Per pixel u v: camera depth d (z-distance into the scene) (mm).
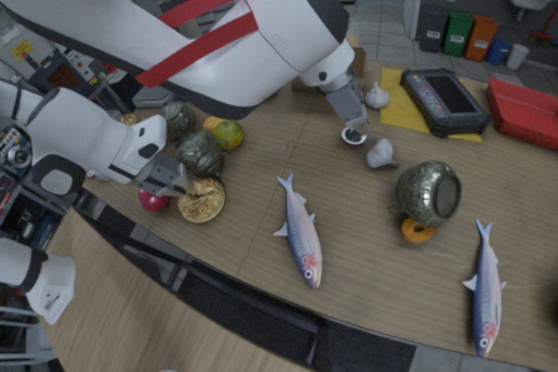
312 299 334
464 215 318
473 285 247
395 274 314
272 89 203
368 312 298
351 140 441
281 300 1143
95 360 342
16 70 1241
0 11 924
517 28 1252
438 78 455
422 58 1875
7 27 1027
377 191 397
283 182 461
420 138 426
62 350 368
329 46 159
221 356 310
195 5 153
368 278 325
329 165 456
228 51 165
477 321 211
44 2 59
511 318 205
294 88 609
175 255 1464
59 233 598
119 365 329
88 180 706
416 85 460
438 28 1626
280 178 470
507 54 1518
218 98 198
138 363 326
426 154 403
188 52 144
